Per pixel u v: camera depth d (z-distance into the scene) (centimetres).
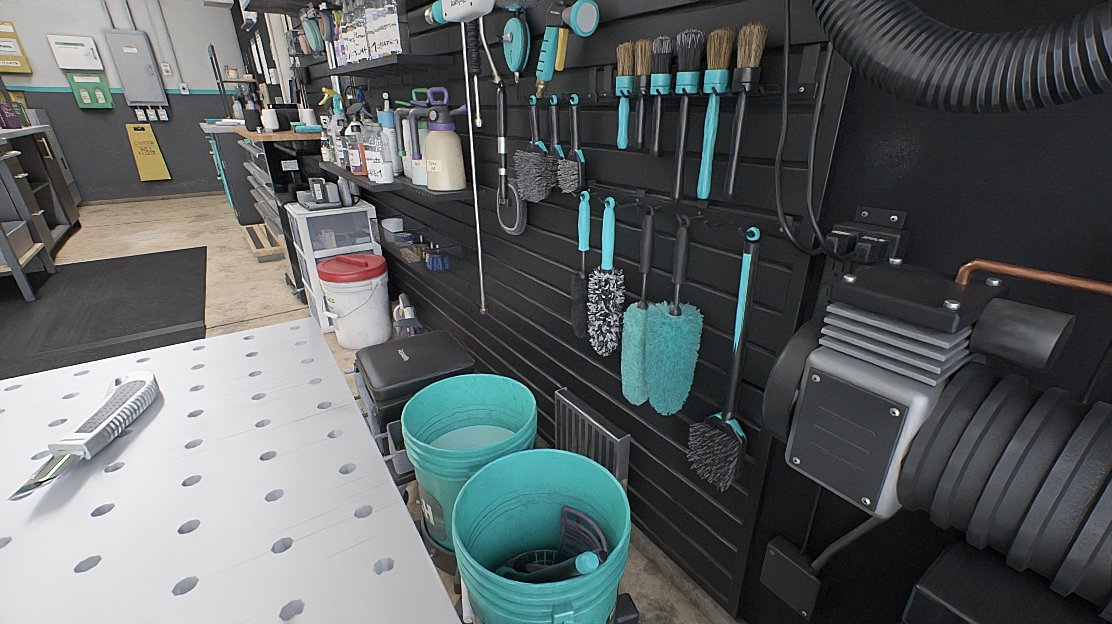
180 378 50.5
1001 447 36.1
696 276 92.3
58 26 514.5
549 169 114.3
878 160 64.9
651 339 93.6
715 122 77.3
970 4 54.5
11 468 38.5
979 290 40.6
